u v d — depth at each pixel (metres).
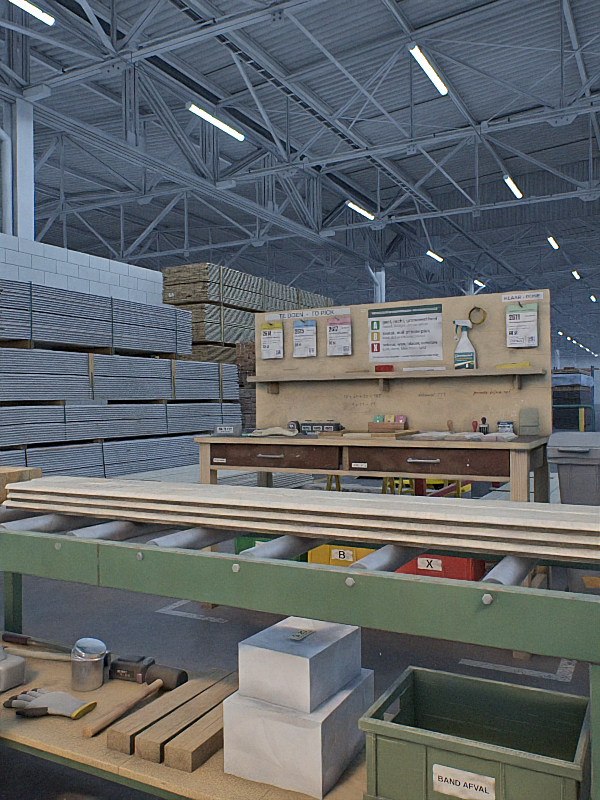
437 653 2.909
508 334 3.431
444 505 1.388
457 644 3.013
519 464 2.843
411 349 3.692
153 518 1.593
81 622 3.382
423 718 1.547
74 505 1.730
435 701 1.534
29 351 6.800
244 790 1.375
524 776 1.179
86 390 7.403
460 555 1.644
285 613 1.217
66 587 4.031
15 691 1.863
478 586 1.059
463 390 3.560
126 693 1.841
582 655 0.986
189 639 3.120
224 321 11.625
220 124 11.022
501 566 1.151
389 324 3.751
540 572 3.357
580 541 1.159
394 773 1.291
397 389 3.730
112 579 1.409
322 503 1.420
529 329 3.384
